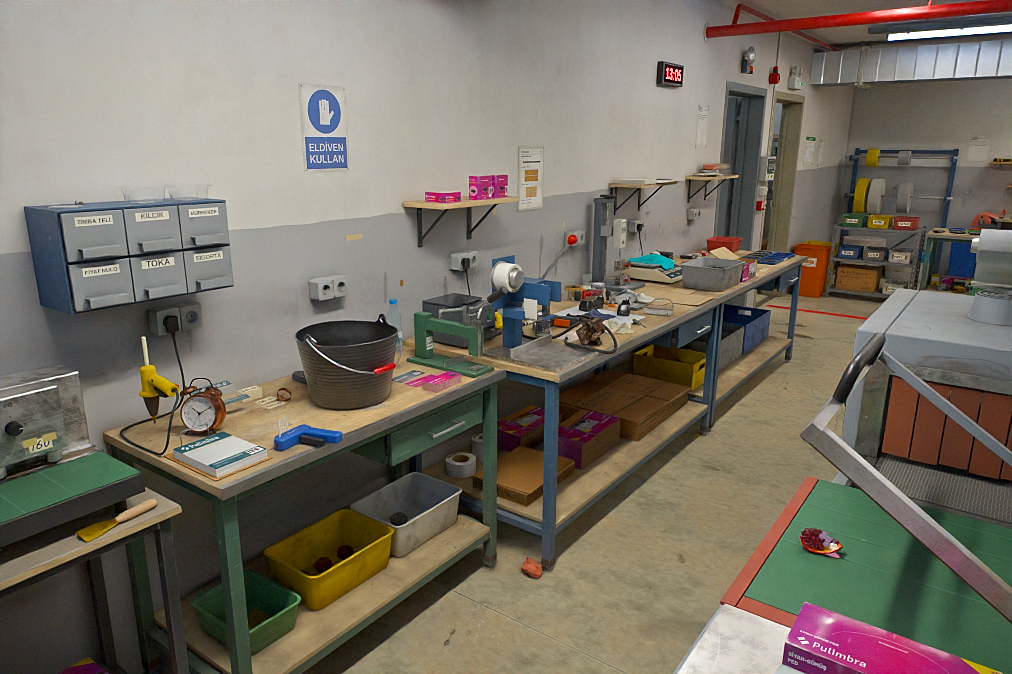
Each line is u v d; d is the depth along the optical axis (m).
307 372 2.251
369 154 2.746
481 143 3.287
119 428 2.109
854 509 1.668
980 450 1.792
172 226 1.958
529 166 3.620
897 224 7.497
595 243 4.206
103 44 1.924
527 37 3.444
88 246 1.791
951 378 1.791
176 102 2.108
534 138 3.626
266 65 2.328
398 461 2.312
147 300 1.947
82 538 1.609
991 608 1.319
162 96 2.072
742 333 5.038
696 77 5.157
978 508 1.678
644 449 3.538
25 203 1.834
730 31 5.050
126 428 2.097
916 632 1.252
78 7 1.863
